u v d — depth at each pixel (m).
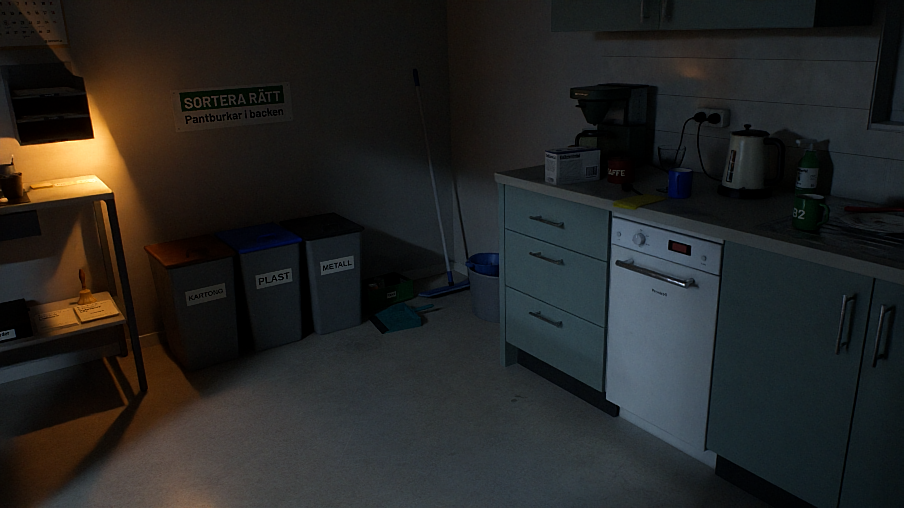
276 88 3.633
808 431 2.013
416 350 3.430
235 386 3.131
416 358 3.346
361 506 2.313
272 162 3.718
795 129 2.489
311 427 2.787
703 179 2.736
